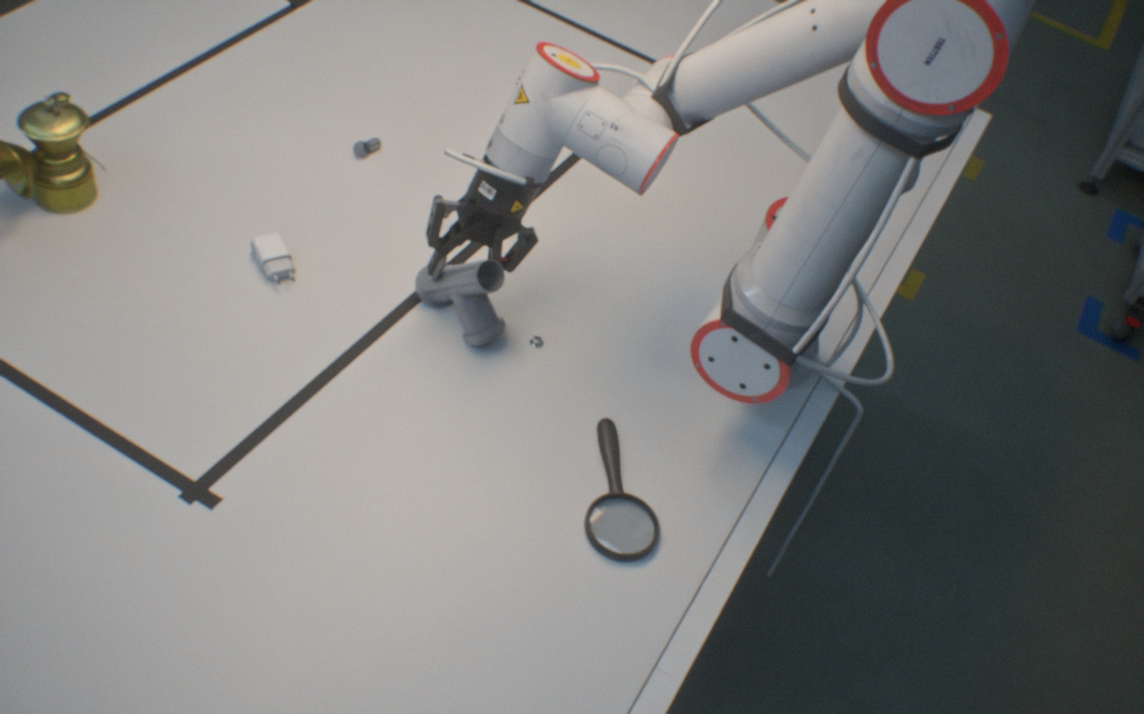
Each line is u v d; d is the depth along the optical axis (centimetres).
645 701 111.1
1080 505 263.1
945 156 188.0
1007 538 252.1
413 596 113.8
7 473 114.6
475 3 193.1
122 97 158.5
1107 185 360.5
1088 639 237.2
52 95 134.3
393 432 127.4
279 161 155.5
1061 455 273.2
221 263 140.3
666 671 113.7
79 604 106.6
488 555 118.7
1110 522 261.2
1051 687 227.3
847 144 104.1
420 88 173.4
